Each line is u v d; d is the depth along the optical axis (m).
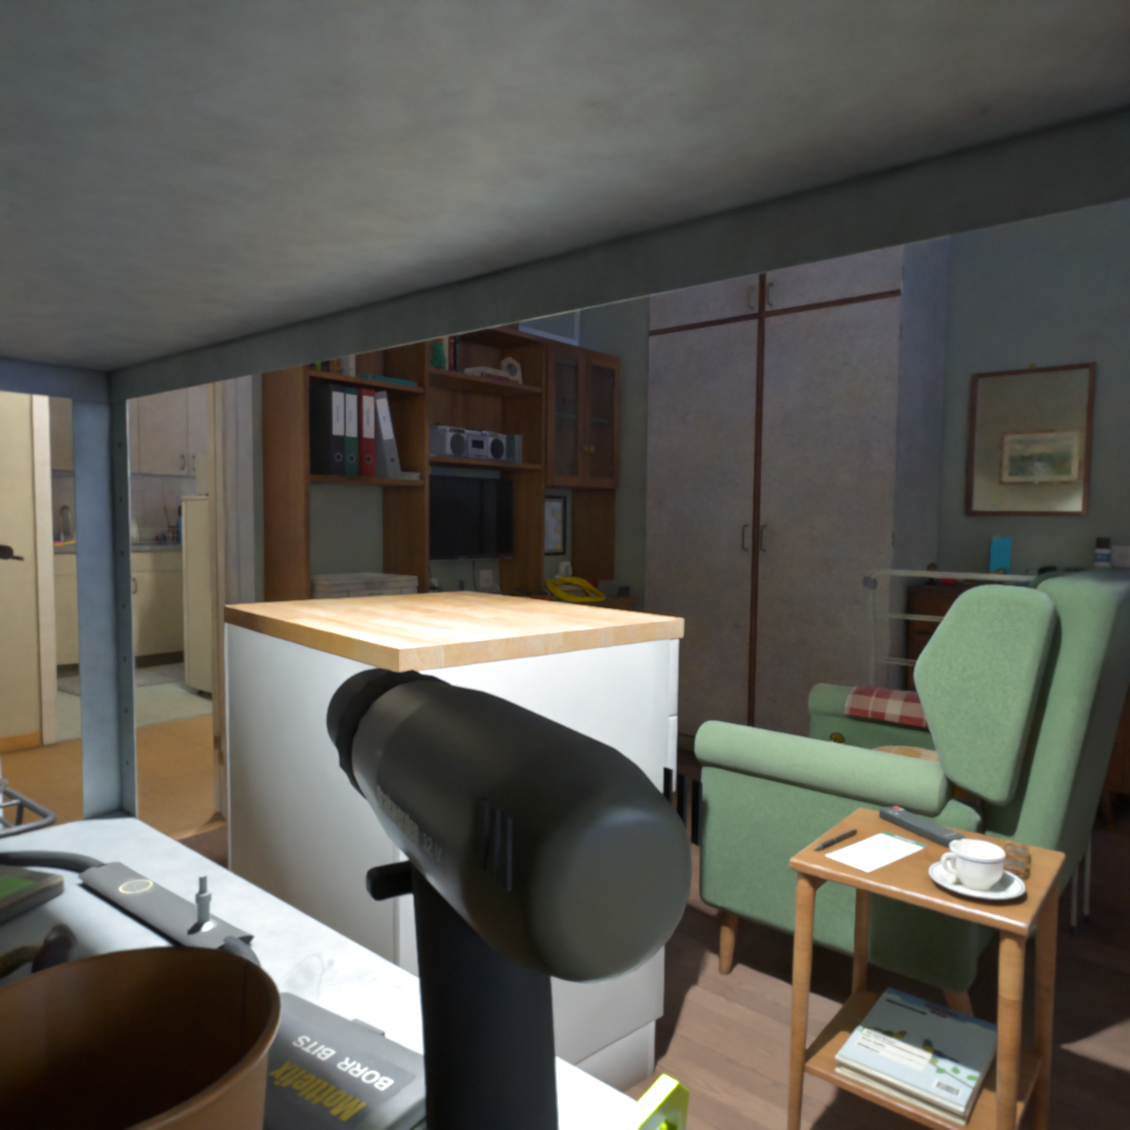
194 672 5.198
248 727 1.741
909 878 1.353
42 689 4.021
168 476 6.702
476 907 0.195
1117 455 3.345
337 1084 0.383
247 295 0.503
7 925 0.580
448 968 0.243
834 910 1.831
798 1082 1.445
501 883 0.183
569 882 0.182
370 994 0.501
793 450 3.605
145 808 3.198
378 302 0.514
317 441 2.969
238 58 0.242
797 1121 1.450
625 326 4.176
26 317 0.566
